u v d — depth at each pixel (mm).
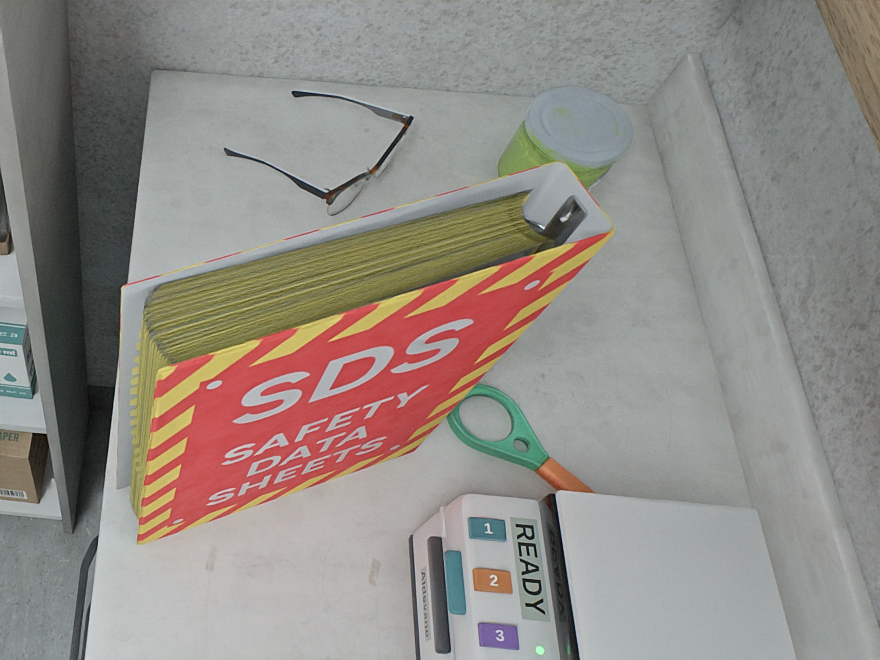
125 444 596
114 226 1173
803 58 684
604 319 758
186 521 641
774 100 713
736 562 519
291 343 403
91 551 753
